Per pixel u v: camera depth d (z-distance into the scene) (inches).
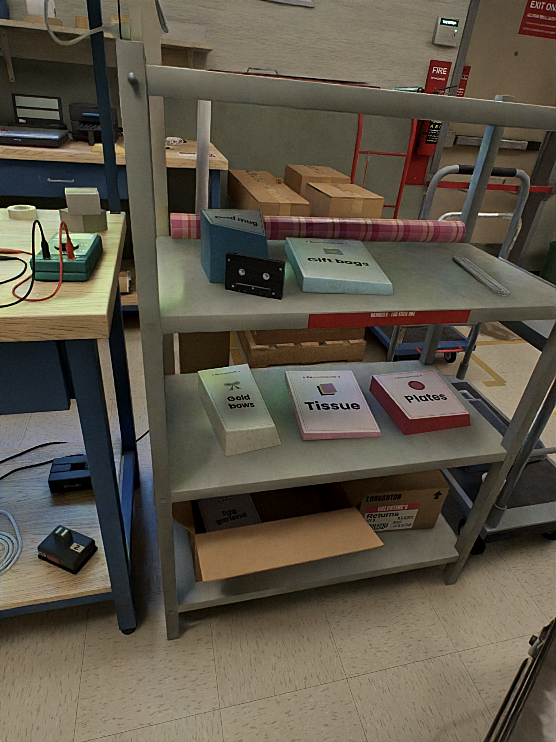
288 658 43.55
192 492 34.19
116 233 37.64
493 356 100.80
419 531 50.98
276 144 107.29
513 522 50.19
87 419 30.05
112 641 43.53
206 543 38.82
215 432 39.38
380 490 46.85
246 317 27.41
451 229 42.61
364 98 22.50
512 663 44.88
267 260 28.44
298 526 41.16
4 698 38.90
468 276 36.93
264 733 38.32
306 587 44.92
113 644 43.31
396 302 30.84
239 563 36.55
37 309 24.64
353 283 31.12
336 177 89.20
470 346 72.60
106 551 37.20
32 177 75.23
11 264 29.88
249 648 44.03
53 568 41.07
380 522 49.29
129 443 55.68
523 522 50.31
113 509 34.90
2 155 71.42
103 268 30.64
